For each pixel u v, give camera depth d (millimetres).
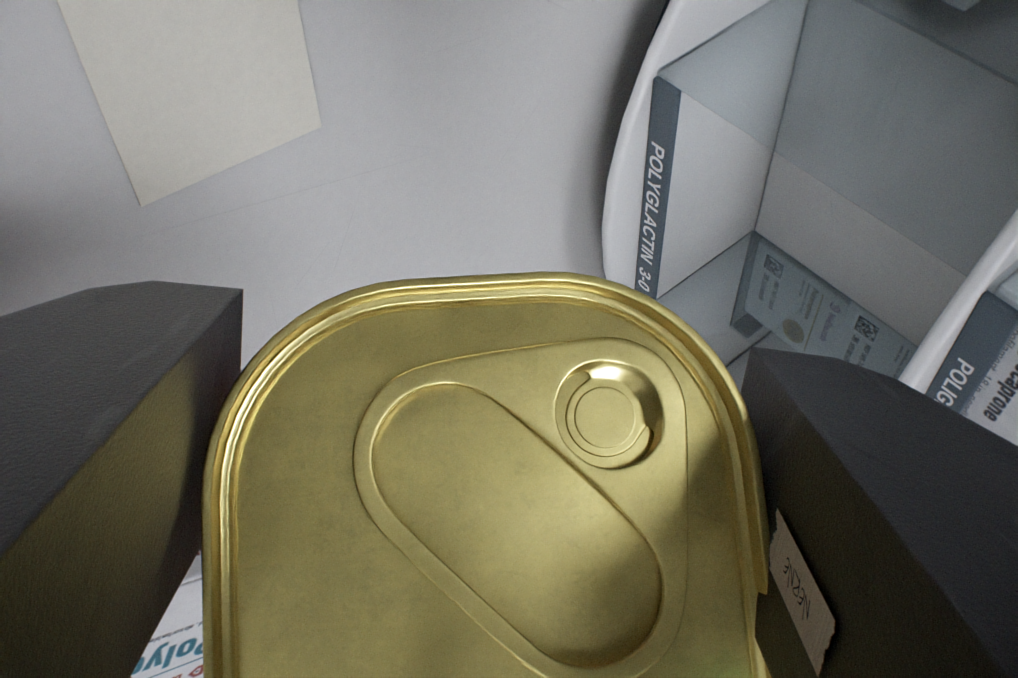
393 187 337
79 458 64
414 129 325
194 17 244
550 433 95
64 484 60
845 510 77
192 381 87
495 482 96
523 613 94
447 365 96
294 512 94
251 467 94
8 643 54
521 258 423
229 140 276
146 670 315
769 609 91
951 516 72
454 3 301
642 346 97
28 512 57
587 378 98
